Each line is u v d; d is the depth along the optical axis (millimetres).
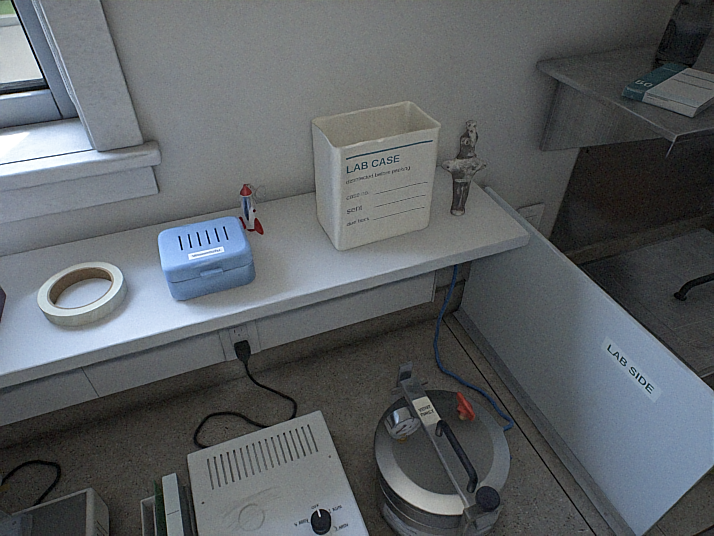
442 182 882
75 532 736
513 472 917
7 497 878
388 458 751
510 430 981
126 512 860
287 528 714
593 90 765
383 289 1025
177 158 733
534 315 932
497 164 983
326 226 754
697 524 849
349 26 705
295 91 735
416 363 1103
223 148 750
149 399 1008
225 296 664
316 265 712
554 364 911
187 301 657
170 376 953
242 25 652
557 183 1087
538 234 868
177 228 680
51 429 959
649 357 699
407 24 734
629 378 745
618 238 1299
